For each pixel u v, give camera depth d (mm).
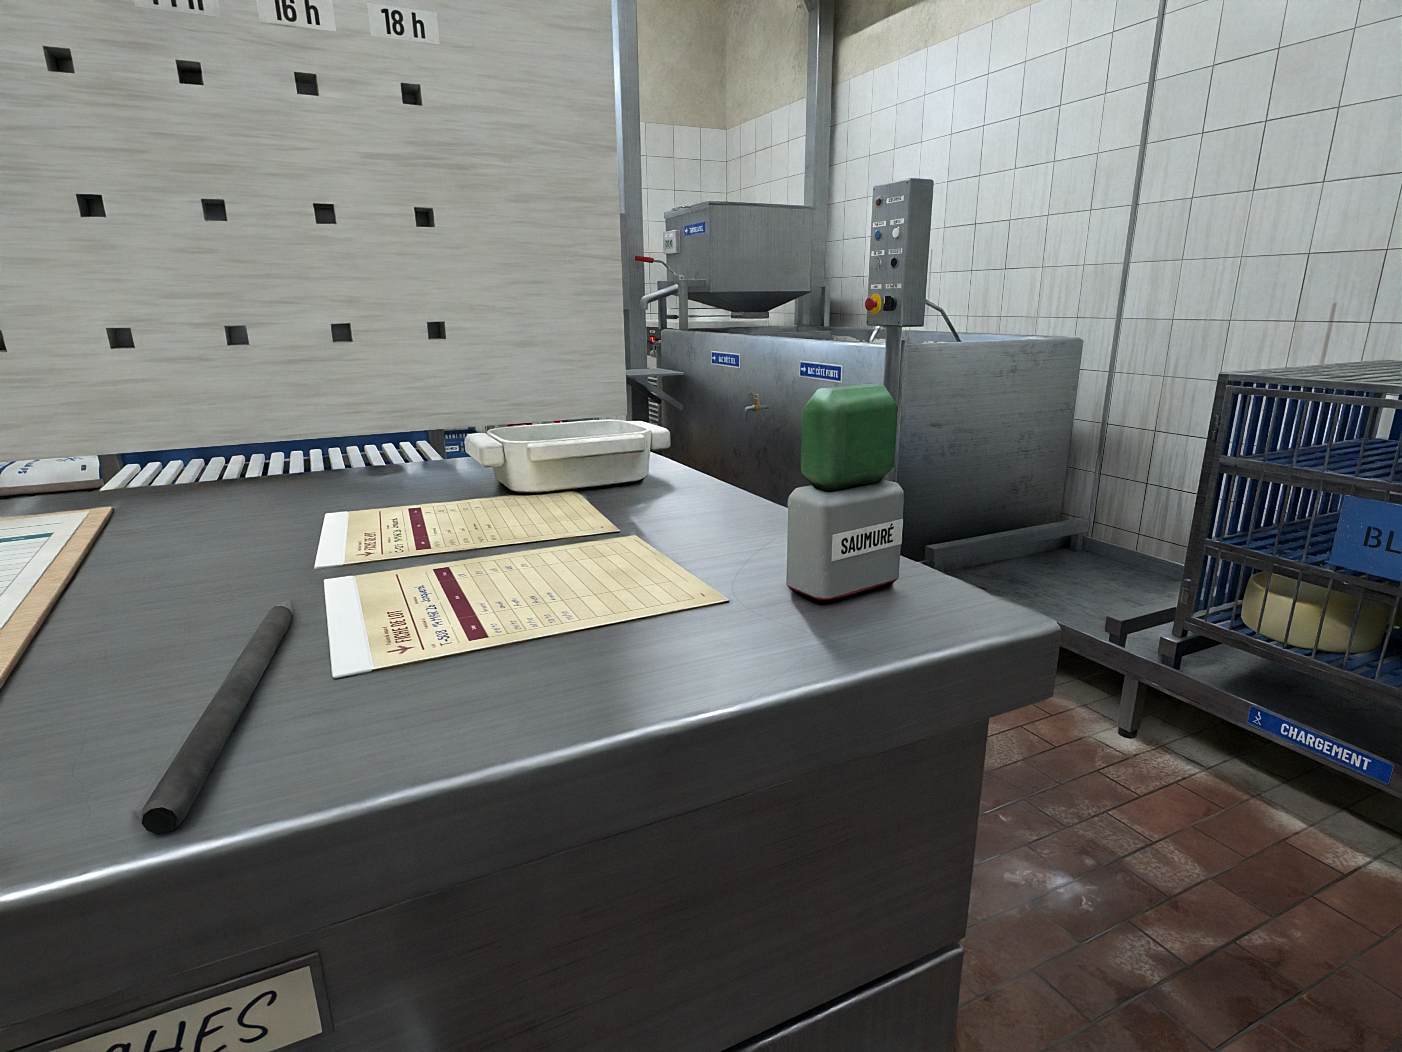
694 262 3929
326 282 519
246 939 189
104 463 1410
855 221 4277
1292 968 1310
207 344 499
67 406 476
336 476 563
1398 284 2207
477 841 210
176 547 401
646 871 264
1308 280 2402
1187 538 2856
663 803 234
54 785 202
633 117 3803
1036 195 3227
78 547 389
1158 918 1418
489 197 550
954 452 2680
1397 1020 1214
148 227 471
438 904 232
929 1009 358
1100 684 2276
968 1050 1173
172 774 192
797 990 314
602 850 254
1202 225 2658
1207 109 2593
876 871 317
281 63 479
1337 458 1763
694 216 3860
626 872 260
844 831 302
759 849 285
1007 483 2833
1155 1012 1232
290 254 506
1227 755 1918
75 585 348
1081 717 2098
